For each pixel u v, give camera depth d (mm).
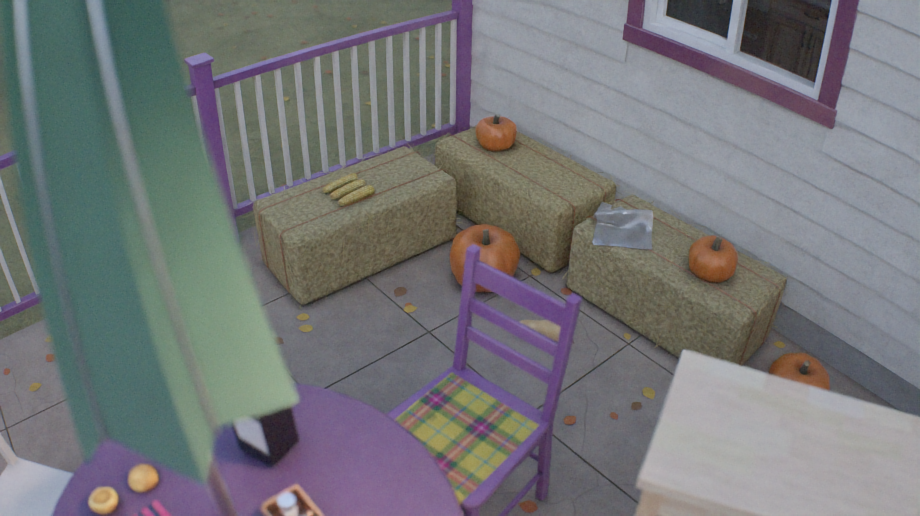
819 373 2620
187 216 888
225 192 3407
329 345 3022
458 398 2195
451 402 2181
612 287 3114
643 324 3057
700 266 2798
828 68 2452
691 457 1463
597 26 3300
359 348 3014
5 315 2833
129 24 744
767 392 1612
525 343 3062
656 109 3227
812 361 2685
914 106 2230
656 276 2904
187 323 925
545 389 2848
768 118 2781
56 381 2745
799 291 2953
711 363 1695
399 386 2846
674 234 3120
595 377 2903
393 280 3387
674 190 3323
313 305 3227
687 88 3045
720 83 2902
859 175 2530
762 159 2876
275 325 3111
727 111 2925
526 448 2042
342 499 1555
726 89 2890
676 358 2992
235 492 1549
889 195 2449
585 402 2792
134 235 819
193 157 874
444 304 3257
